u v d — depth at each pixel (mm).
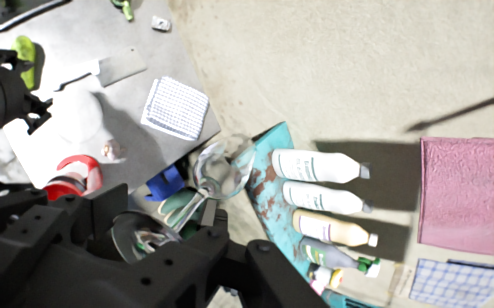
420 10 202
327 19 322
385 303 660
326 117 449
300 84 448
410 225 417
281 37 409
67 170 393
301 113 492
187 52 652
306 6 331
